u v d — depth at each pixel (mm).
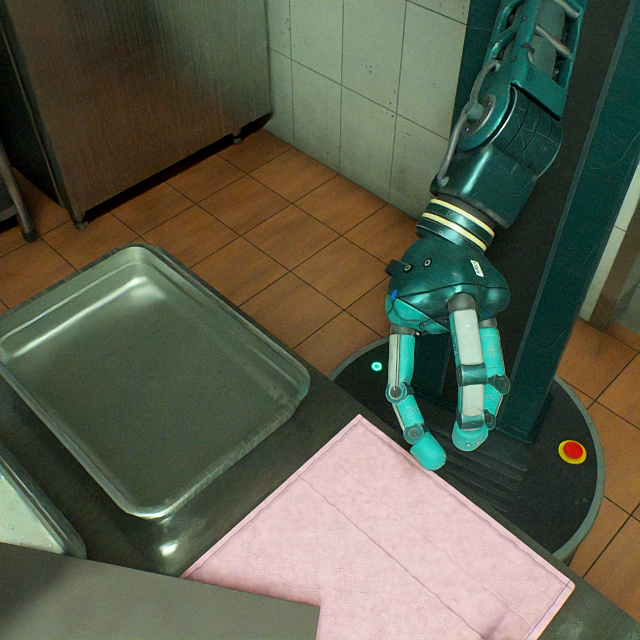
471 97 581
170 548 594
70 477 638
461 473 1257
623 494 1505
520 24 600
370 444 656
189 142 2040
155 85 1850
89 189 1876
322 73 2036
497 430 1312
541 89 576
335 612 557
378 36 1811
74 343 739
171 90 1896
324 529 602
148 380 707
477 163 555
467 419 531
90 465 594
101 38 1669
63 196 1869
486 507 617
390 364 585
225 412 681
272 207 2124
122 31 1699
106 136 1825
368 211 2110
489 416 561
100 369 716
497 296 551
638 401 1660
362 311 1849
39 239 2037
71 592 509
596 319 1786
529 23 593
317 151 2249
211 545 595
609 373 1714
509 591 567
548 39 606
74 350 732
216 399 691
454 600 562
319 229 2059
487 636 544
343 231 2053
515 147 558
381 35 1802
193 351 731
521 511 1211
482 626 549
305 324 1821
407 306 550
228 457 599
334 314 1843
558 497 1227
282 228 2063
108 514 614
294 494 623
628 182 890
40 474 640
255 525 604
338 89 2024
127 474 638
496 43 623
